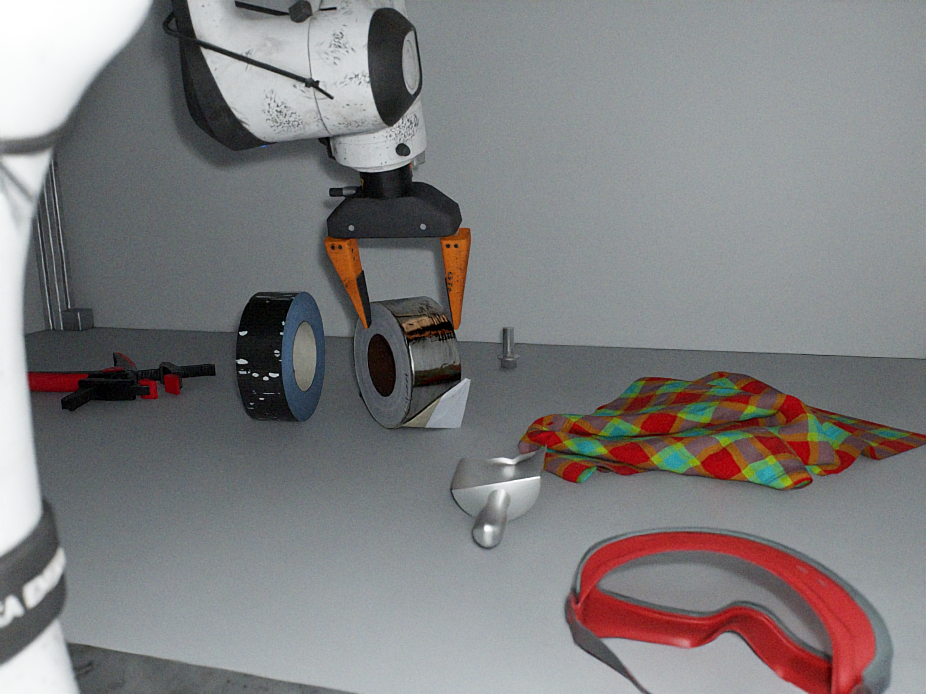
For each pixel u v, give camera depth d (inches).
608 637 20.01
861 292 46.71
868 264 46.33
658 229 49.37
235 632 20.67
